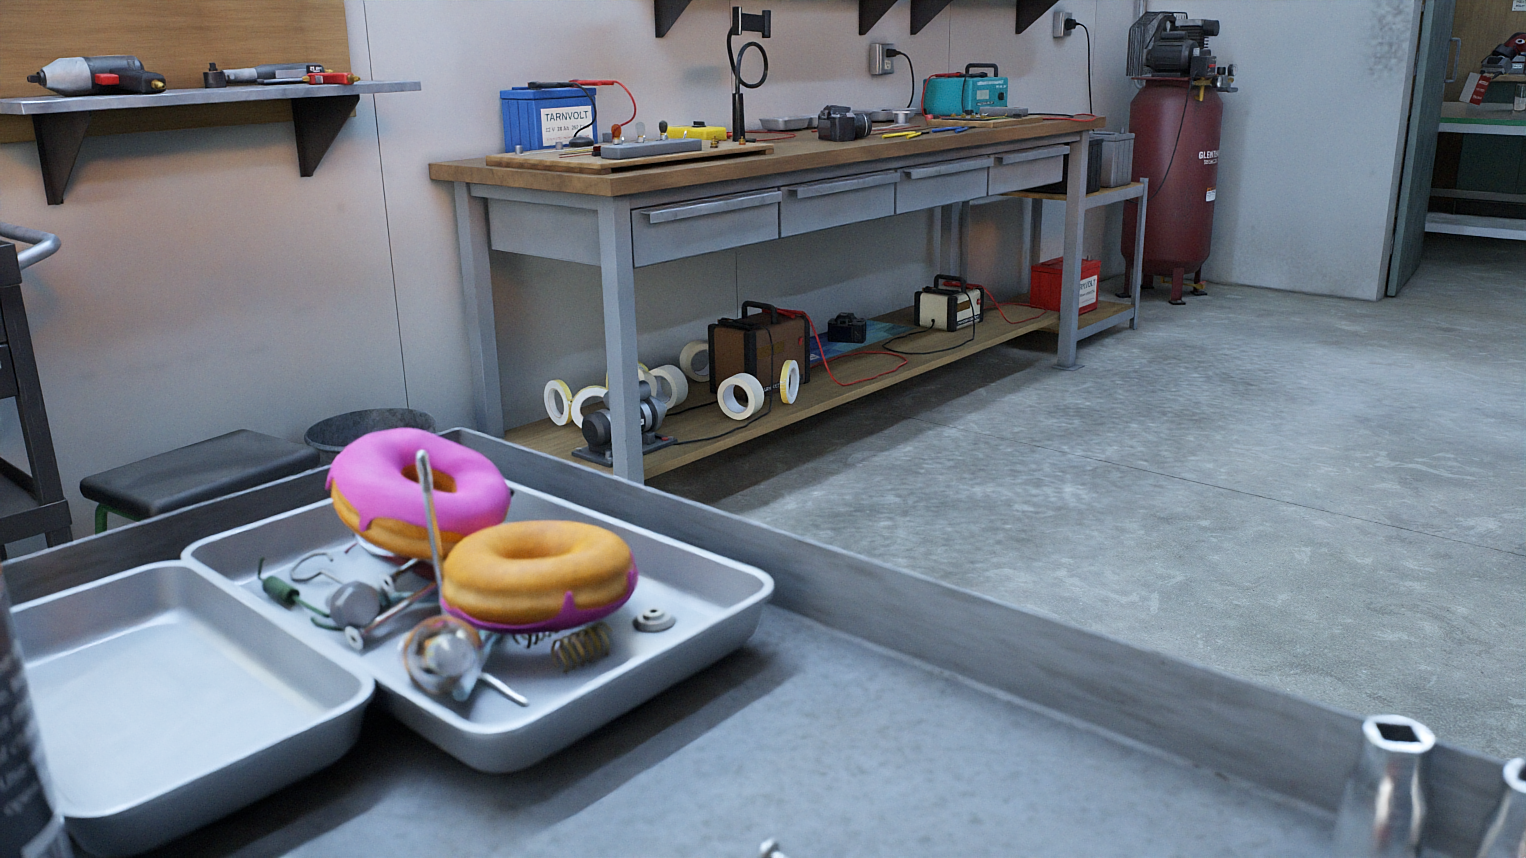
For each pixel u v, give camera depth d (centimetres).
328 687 55.2
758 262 381.4
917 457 342.2
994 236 493.1
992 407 387.2
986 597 57.7
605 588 60.0
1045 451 345.3
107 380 235.1
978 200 478.0
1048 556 275.5
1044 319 419.5
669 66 335.9
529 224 275.9
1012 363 438.9
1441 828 45.7
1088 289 469.2
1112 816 49.1
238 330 254.1
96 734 53.8
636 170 254.5
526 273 311.0
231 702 56.5
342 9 256.3
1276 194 545.1
